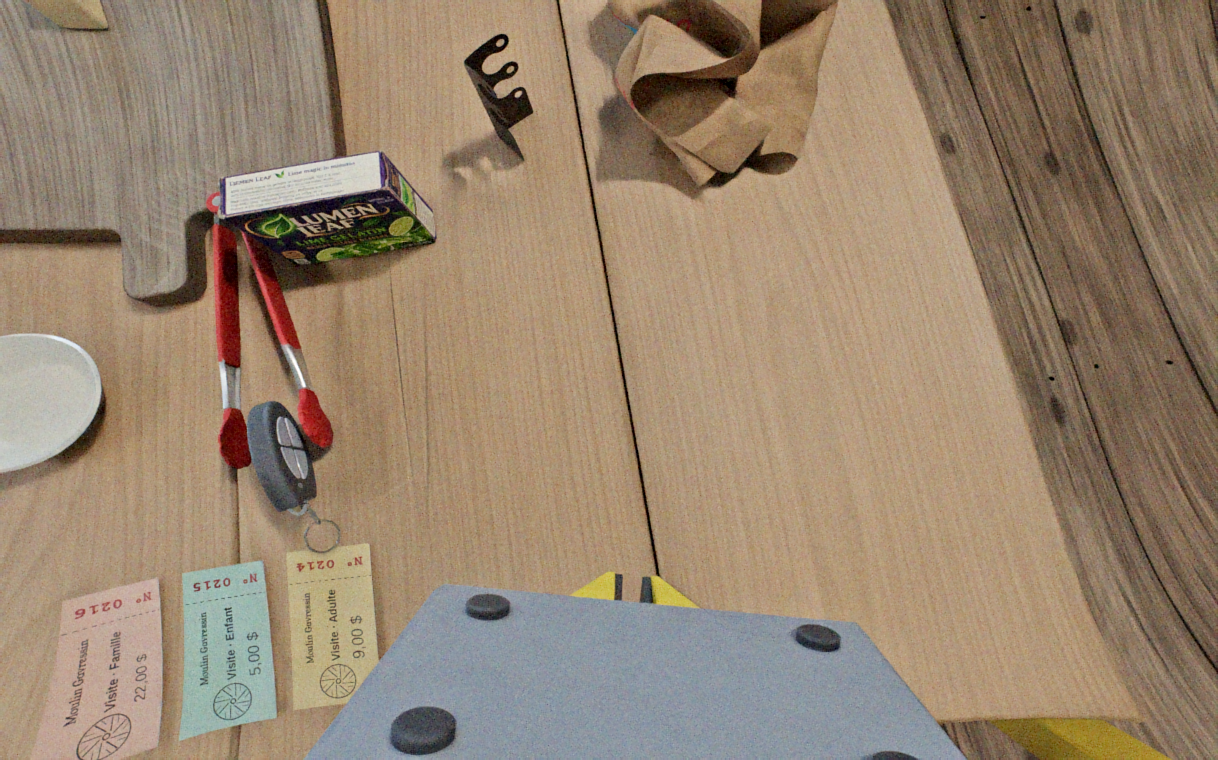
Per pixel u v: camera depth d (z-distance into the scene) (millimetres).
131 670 348
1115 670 313
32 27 428
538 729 67
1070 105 1382
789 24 393
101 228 395
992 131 1382
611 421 361
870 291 368
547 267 387
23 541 371
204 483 371
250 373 385
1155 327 1254
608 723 69
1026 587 324
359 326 387
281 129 402
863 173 386
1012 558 328
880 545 334
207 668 344
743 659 86
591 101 412
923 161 385
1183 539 1161
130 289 382
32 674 353
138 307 402
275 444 338
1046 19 1435
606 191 396
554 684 76
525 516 352
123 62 422
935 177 381
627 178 397
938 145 1382
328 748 61
